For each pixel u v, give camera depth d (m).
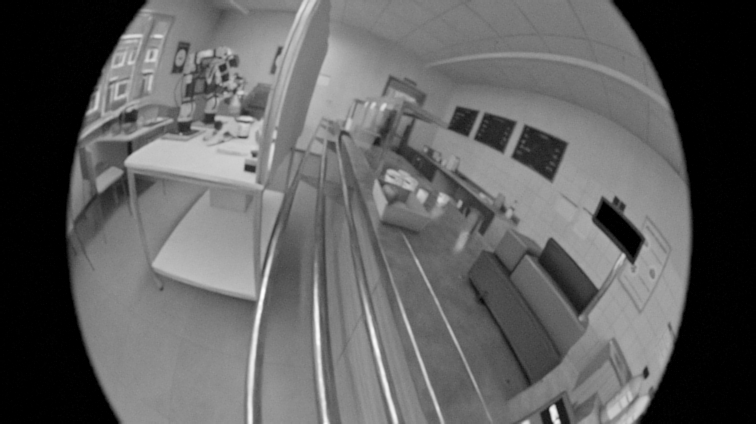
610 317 0.811
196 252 0.890
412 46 2.842
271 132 0.553
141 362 0.290
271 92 0.481
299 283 1.414
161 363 0.412
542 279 0.386
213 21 1.466
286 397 0.748
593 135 1.137
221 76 0.635
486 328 0.439
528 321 0.375
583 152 1.318
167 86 1.304
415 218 0.694
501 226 2.164
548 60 0.865
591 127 1.143
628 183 0.731
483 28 1.335
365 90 3.557
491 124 2.816
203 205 1.212
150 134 1.158
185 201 1.386
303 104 1.037
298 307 1.247
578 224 1.410
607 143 0.954
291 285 1.365
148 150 0.427
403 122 8.536
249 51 2.379
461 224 1.053
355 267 0.534
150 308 0.556
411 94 7.852
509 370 0.336
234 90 0.736
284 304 1.213
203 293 0.922
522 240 0.490
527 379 0.319
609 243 0.994
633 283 0.605
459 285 0.556
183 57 1.315
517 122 2.303
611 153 0.921
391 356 0.434
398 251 0.576
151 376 0.300
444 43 2.216
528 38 0.995
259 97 3.007
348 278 0.874
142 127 0.723
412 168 1.845
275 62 2.723
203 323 0.785
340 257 1.084
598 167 1.131
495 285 0.502
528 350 0.348
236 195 1.298
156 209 1.063
